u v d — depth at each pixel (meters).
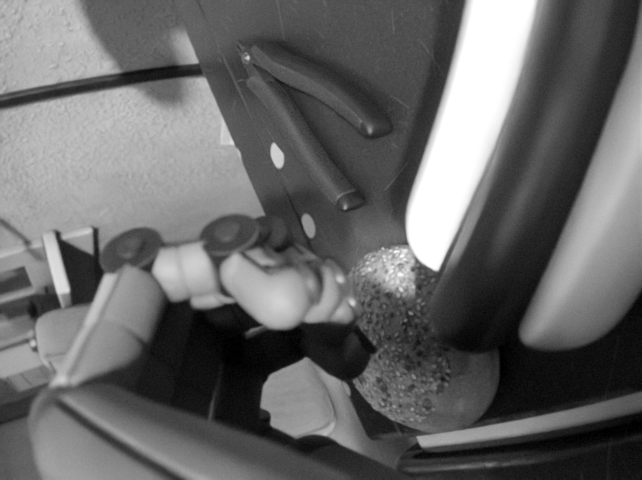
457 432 0.213
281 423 0.682
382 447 0.719
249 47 0.236
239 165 0.952
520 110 0.090
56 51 0.471
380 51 0.172
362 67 0.183
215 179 0.960
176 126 0.727
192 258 0.090
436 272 0.157
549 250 0.095
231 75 0.282
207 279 0.091
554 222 0.091
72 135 0.619
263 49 0.220
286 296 0.081
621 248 0.077
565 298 0.084
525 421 0.176
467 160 0.105
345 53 0.189
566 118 0.082
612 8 0.069
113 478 0.051
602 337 0.124
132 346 0.078
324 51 0.200
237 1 0.253
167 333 0.099
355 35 0.181
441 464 0.213
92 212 0.841
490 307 0.101
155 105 0.654
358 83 0.188
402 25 0.160
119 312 0.079
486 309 0.102
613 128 0.078
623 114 0.075
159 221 1.017
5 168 0.600
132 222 0.959
